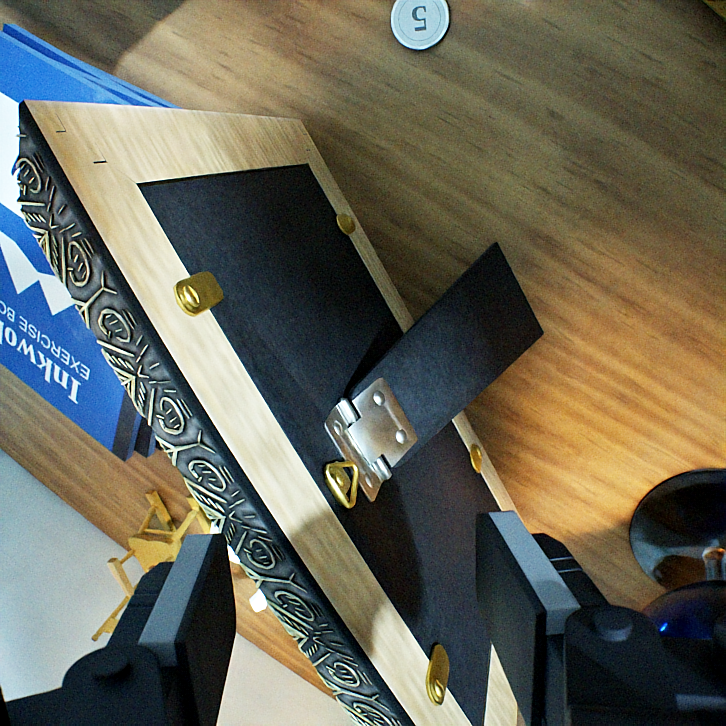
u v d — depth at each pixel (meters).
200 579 0.097
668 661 0.076
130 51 0.299
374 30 0.249
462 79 0.243
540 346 0.275
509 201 0.255
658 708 0.062
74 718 0.065
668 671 0.067
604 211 0.241
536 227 0.255
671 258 0.237
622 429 0.274
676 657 0.076
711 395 0.251
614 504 0.290
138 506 0.446
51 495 0.506
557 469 0.295
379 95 0.259
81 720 0.064
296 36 0.263
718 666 0.072
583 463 0.288
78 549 0.478
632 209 0.236
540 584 0.090
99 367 0.360
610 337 0.260
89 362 0.362
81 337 0.356
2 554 0.448
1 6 0.321
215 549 0.107
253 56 0.275
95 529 0.499
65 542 0.478
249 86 0.281
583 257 0.252
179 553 0.106
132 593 0.394
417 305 0.292
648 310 0.249
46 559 0.460
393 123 0.262
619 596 0.309
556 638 0.083
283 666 0.469
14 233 0.347
